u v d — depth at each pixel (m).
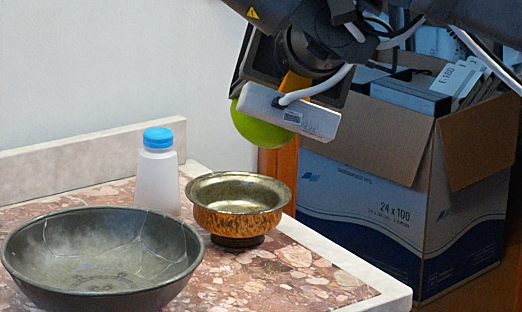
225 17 1.842
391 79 3.260
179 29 1.802
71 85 1.729
